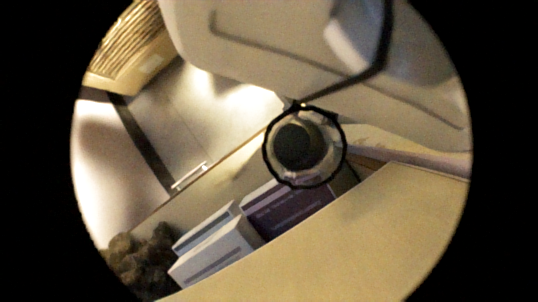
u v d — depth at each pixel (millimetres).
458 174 110
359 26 53
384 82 54
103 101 766
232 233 250
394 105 86
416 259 71
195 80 875
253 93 860
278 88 105
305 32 61
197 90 878
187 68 873
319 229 151
